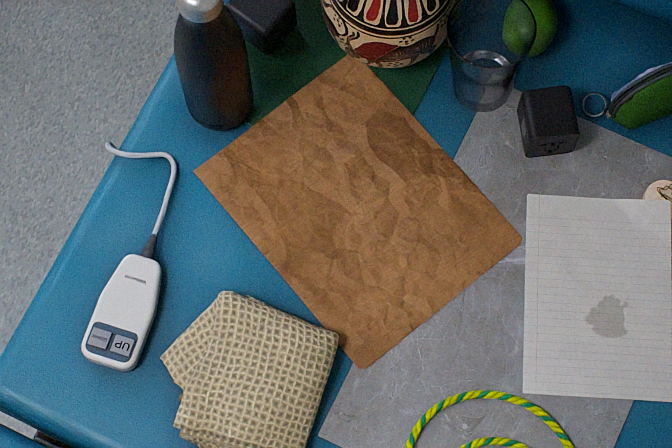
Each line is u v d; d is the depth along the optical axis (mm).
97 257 1500
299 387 1416
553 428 1434
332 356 1440
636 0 1507
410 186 1521
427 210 1512
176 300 1485
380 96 1551
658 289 1484
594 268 1492
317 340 1434
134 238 1506
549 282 1487
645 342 1467
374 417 1445
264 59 1567
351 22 1455
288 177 1525
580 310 1478
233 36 1373
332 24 1486
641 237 1502
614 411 1446
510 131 1540
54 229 2120
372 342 1468
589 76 1561
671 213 1494
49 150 2159
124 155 1523
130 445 1439
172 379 1460
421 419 1437
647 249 1498
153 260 1479
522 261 1495
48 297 1488
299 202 1516
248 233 1505
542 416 1438
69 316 1481
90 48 2210
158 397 1454
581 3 1588
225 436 1406
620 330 1471
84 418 1448
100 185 1531
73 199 2134
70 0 2235
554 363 1461
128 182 1525
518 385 1455
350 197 1517
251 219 1510
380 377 1458
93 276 1494
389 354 1465
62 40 2214
